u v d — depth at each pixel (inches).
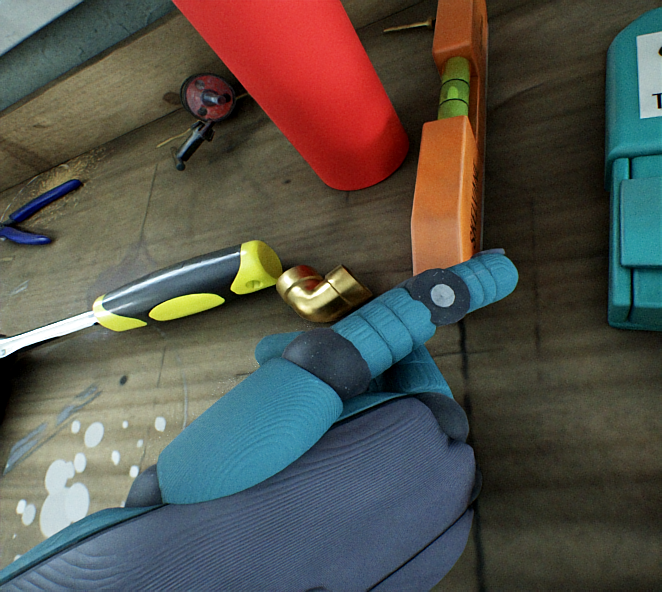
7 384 11.60
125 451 8.83
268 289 9.28
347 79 7.26
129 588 2.64
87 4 12.76
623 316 5.51
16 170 18.25
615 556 4.87
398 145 8.96
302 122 7.76
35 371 11.58
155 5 12.83
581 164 7.50
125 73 14.09
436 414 3.77
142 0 12.69
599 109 7.88
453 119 7.07
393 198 9.00
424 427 3.59
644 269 5.29
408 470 3.38
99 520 3.09
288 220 10.07
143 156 14.95
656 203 5.45
